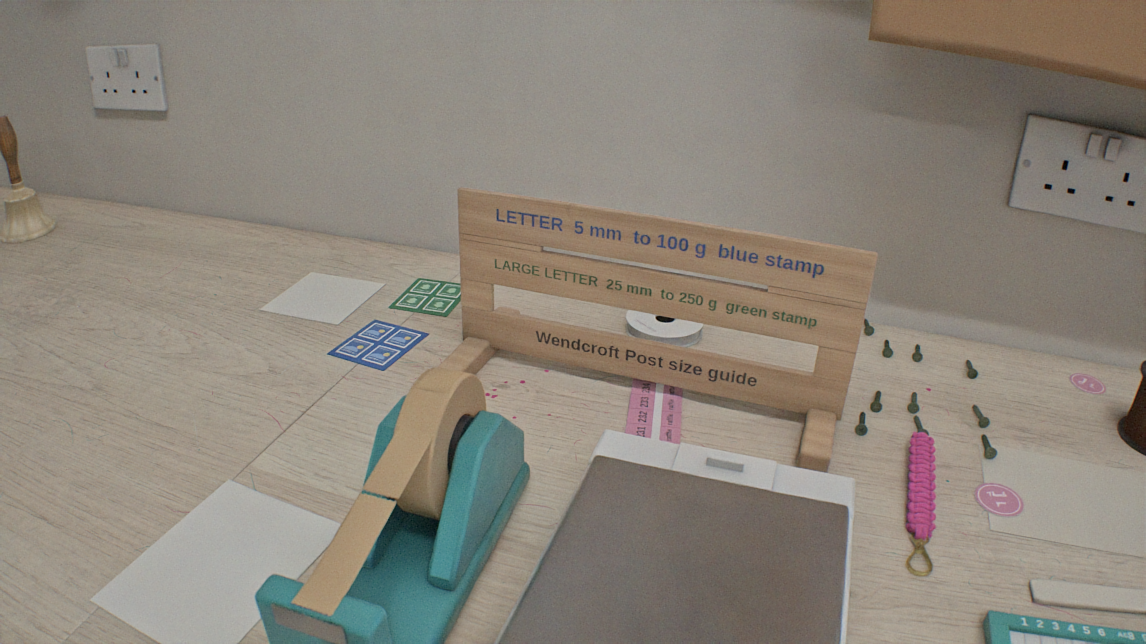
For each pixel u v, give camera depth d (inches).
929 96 24.55
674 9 26.21
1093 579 16.28
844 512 17.04
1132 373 25.20
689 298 21.96
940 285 27.19
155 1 33.05
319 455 20.62
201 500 18.63
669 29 26.58
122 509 18.03
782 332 21.36
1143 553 16.87
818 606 14.51
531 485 19.88
